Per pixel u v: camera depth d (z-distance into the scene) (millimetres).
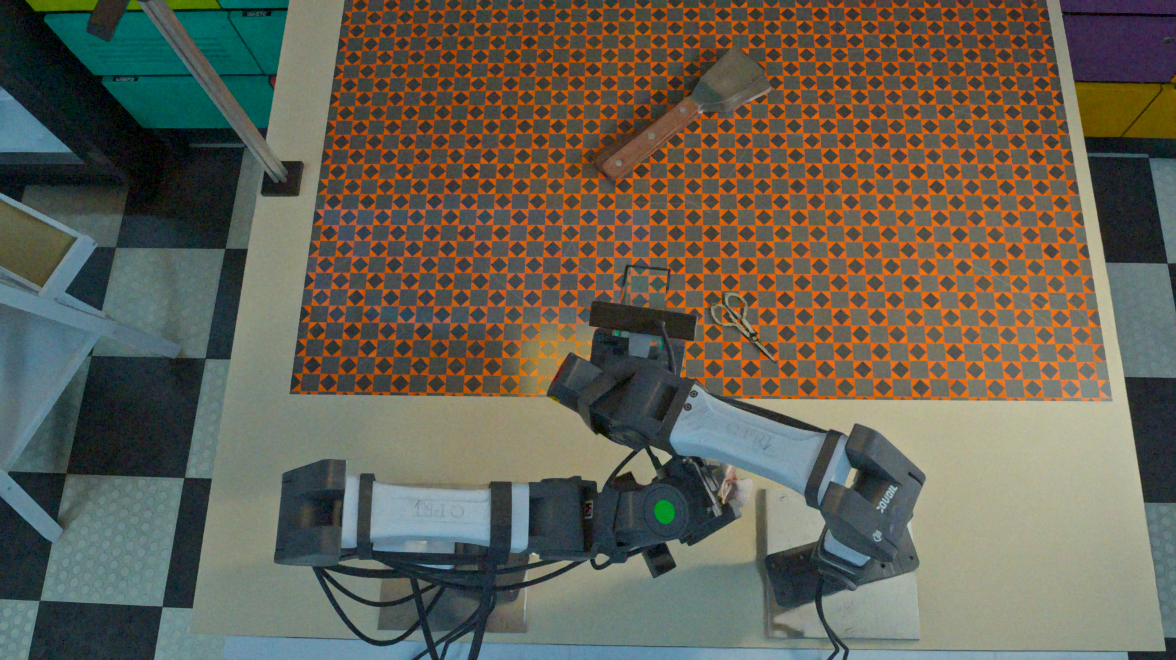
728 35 1578
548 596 1290
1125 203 2406
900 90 1531
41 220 1953
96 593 2176
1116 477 1314
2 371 2084
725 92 1513
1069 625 1251
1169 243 2365
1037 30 1561
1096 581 1268
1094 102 2117
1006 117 1508
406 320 1431
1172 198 2406
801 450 893
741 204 1474
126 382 2346
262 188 1503
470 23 1606
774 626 1257
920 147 1496
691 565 1297
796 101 1531
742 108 1531
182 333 2384
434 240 1473
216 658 2119
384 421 1381
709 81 1522
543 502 958
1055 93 1520
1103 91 2075
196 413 2313
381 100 1562
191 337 2380
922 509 1310
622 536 956
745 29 1581
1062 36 1556
